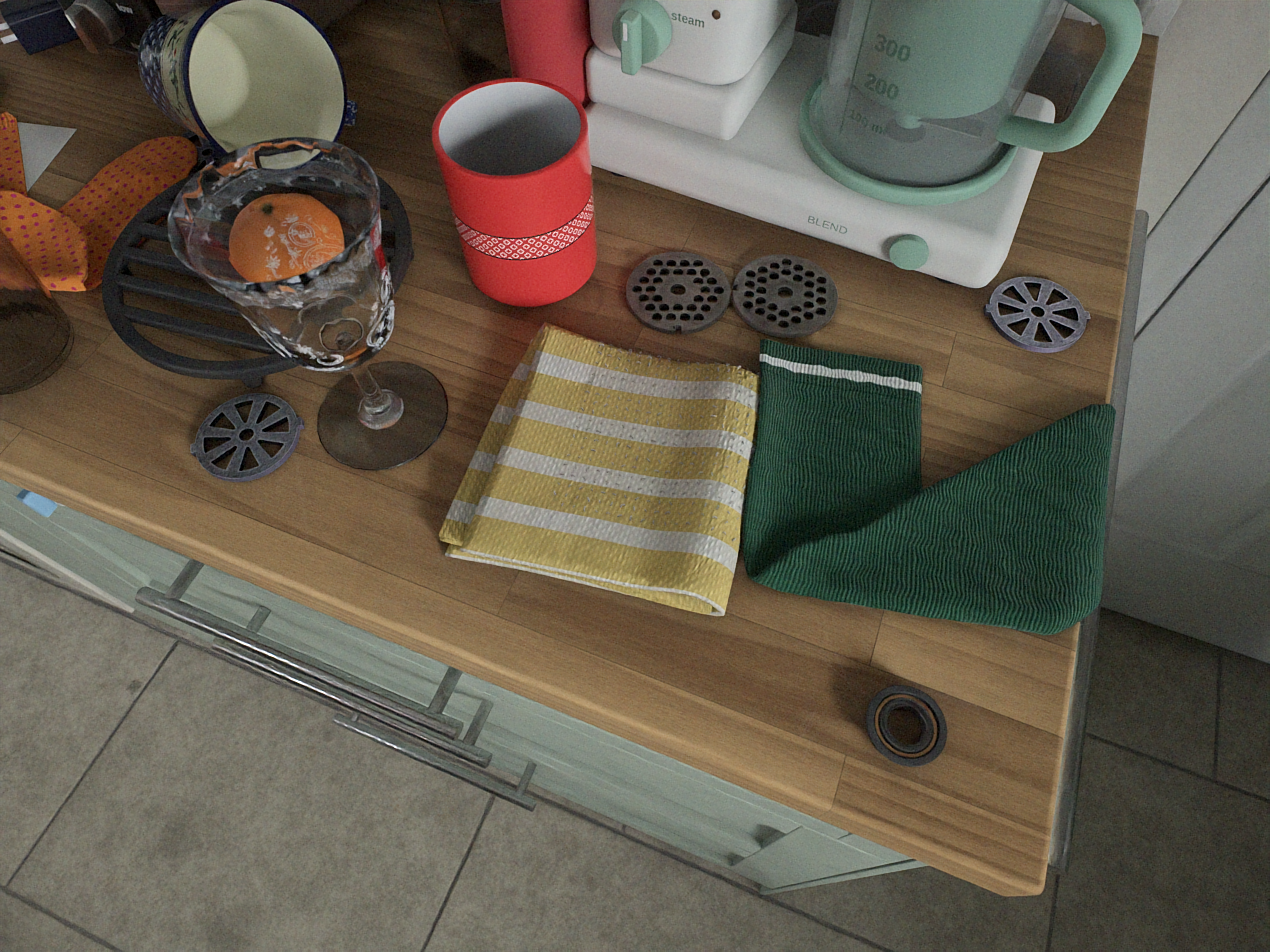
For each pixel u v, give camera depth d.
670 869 1.138
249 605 0.659
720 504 0.381
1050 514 0.393
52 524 0.711
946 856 0.325
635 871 1.137
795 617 0.374
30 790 1.203
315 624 0.605
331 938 1.102
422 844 1.158
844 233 0.461
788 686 0.358
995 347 0.450
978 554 0.382
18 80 0.582
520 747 0.761
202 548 0.397
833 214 0.454
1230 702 1.243
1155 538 1.115
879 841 0.350
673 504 0.387
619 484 0.397
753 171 0.461
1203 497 1.014
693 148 0.470
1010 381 0.438
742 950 1.088
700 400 0.414
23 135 0.551
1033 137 0.412
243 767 1.215
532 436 0.410
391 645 0.550
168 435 0.429
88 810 1.188
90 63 0.591
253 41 0.512
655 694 0.357
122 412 0.436
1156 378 0.881
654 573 0.368
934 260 0.448
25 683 1.283
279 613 0.630
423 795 1.191
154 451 0.424
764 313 0.458
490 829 1.167
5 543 1.020
